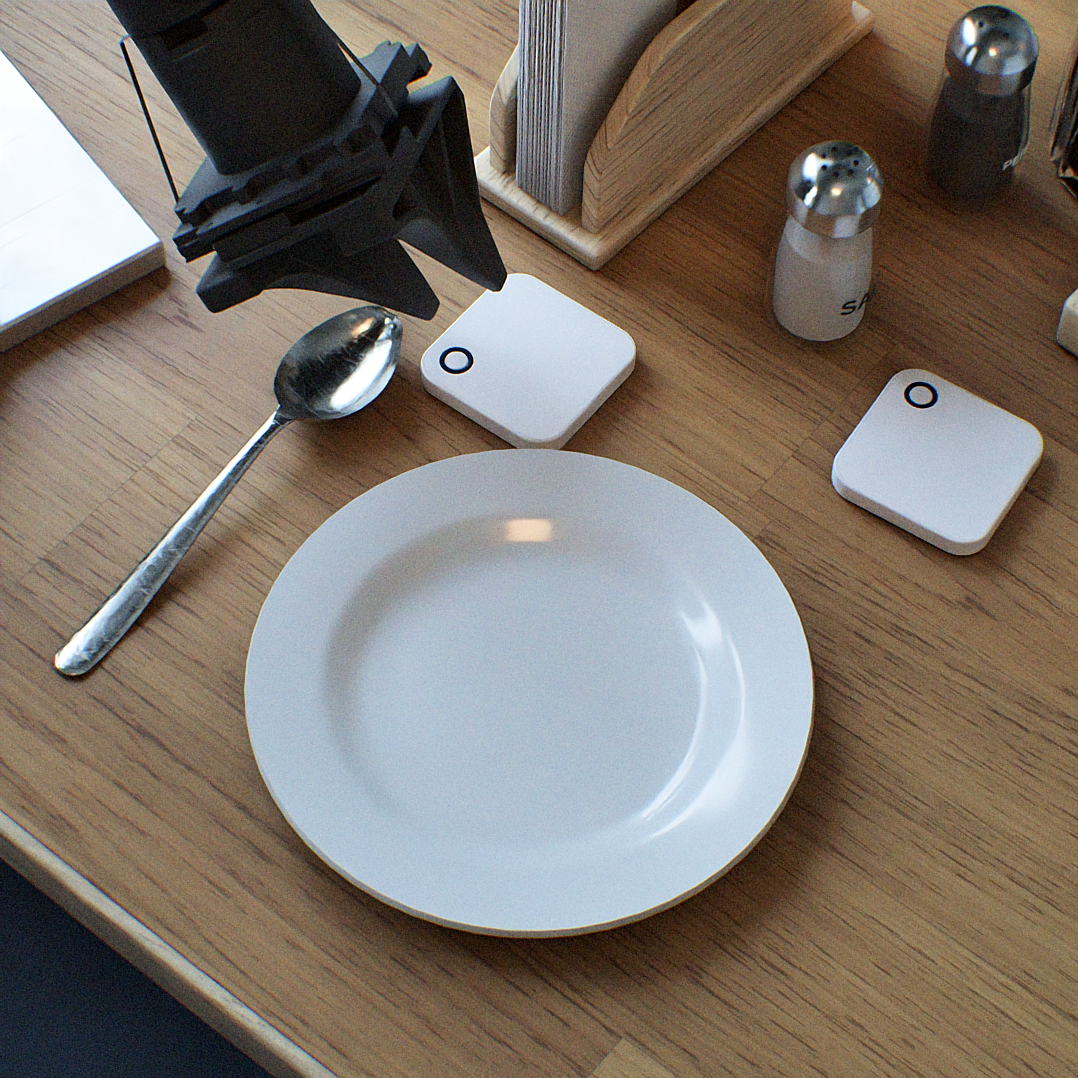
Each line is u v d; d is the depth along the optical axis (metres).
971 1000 0.918
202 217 0.945
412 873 0.922
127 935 0.929
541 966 0.923
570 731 0.964
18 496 1.022
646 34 1.050
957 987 0.921
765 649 0.973
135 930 0.928
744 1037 0.910
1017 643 0.995
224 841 0.946
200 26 0.930
